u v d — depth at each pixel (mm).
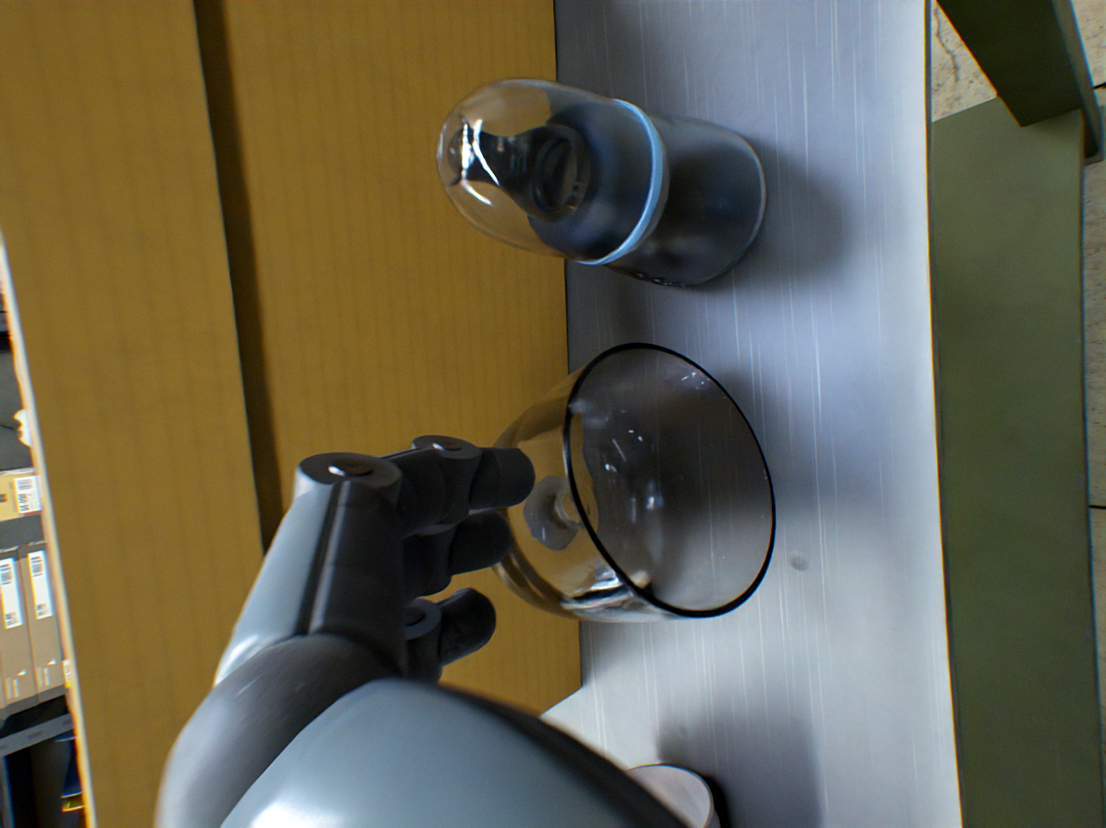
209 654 161
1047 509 604
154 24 143
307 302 176
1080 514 585
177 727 157
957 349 650
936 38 819
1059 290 577
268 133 166
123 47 139
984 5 367
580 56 230
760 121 170
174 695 156
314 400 180
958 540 672
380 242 192
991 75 463
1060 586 605
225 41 157
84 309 137
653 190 136
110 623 145
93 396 139
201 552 157
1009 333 611
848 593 165
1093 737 601
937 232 653
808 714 181
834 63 152
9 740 1083
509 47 224
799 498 174
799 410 171
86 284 137
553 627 264
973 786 695
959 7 366
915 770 157
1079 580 592
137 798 152
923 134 137
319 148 176
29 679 1126
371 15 185
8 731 1268
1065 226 569
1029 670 635
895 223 144
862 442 157
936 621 147
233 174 160
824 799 180
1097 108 650
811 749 181
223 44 157
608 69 219
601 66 221
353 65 182
